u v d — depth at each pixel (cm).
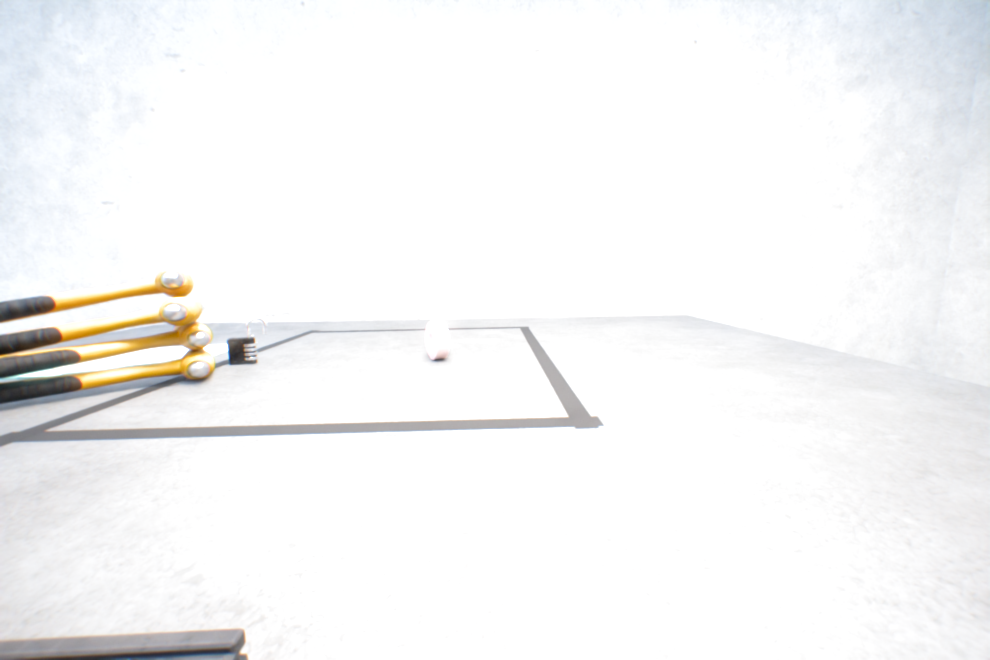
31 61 119.0
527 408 43.3
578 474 29.4
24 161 123.3
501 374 57.1
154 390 51.3
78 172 123.8
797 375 54.9
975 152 120.5
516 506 25.6
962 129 122.5
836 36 118.5
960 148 123.3
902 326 131.6
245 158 123.3
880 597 18.3
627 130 122.3
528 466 30.7
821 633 16.5
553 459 31.7
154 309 51.2
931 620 17.1
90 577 20.0
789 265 128.6
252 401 46.6
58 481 29.3
